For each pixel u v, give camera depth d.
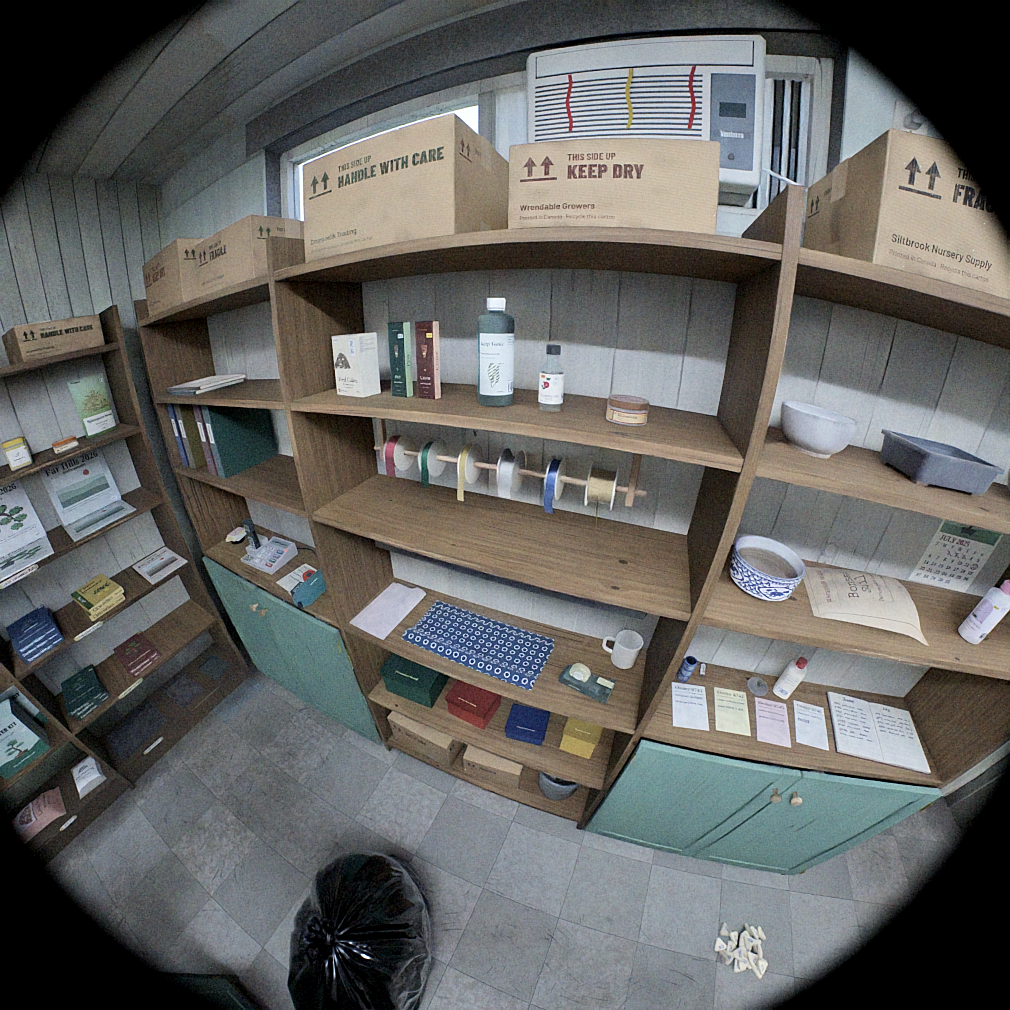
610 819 1.051
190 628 1.507
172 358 1.136
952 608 0.525
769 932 0.739
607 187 0.407
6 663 0.720
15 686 0.719
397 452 0.872
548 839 1.189
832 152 0.434
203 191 0.997
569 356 0.790
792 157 0.496
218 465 1.123
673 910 0.884
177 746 1.361
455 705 1.204
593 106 0.509
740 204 0.572
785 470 0.453
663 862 1.053
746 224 0.547
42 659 0.817
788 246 0.333
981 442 0.453
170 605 1.583
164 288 0.865
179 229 1.129
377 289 0.894
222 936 0.727
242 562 1.391
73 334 0.821
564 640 1.096
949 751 0.509
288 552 1.405
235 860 0.978
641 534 0.856
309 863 1.034
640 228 0.402
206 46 0.462
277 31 0.480
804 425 0.490
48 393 0.916
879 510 0.617
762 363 0.425
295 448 0.846
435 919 0.906
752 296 0.479
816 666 0.829
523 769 1.391
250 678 1.822
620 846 1.137
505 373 0.659
